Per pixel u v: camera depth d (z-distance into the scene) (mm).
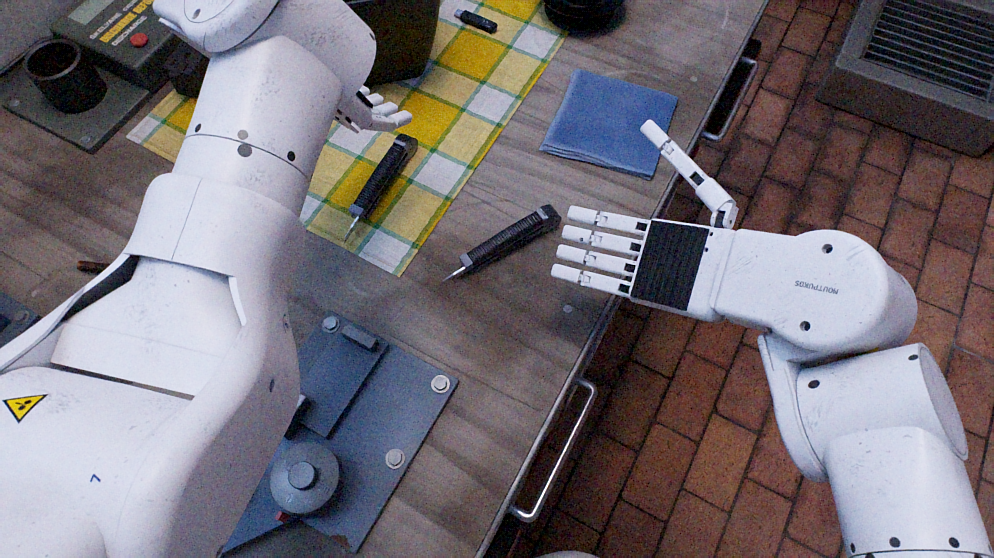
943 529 370
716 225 551
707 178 570
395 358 713
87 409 292
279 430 370
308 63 395
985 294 1732
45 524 259
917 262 1778
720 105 1183
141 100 886
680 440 1568
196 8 381
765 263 463
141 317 340
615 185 823
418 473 664
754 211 1863
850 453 418
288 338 382
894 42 1984
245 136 366
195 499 289
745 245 476
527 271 769
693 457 1551
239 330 346
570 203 812
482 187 825
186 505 282
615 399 1616
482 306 749
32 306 757
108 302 348
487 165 840
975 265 1774
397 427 678
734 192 1894
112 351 335
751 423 1585
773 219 1849
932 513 375
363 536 630
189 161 364
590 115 868
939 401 412
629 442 1567
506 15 963
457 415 691
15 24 870
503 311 745
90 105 873
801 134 1985
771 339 472
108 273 350
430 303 751
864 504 398
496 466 666
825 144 1967
